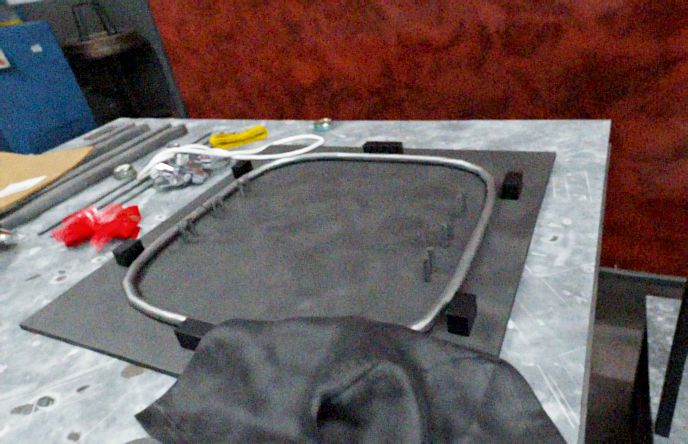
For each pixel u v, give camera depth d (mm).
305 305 466
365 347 346
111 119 4348
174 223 663
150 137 1004
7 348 503
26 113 3257
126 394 419
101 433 389
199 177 774
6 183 907
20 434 404
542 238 509
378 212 596
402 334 376
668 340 913
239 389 386
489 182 591
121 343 466
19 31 3194
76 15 3999
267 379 378
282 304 474
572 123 744
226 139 900
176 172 789
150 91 4393
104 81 4256
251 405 375
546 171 614
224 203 691
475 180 625
